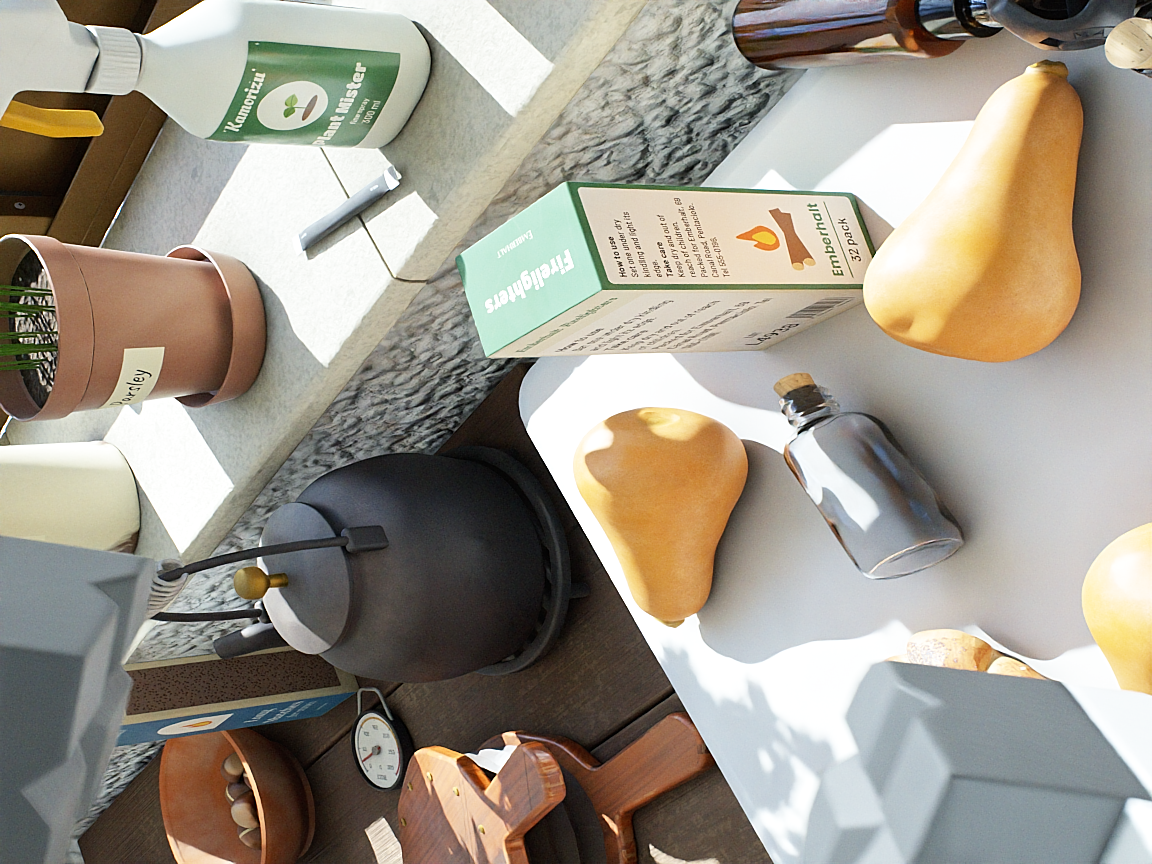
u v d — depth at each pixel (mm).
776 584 725
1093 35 500
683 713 879
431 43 796
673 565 728
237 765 1257
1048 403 607
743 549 740
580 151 830
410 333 942
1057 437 605
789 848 732
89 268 903
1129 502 584
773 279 631
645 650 912
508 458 967
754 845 855
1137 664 511
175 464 1063
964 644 623
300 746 1239
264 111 772
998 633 633
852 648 693
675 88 806
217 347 940
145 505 1105
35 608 81
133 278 915
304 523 923
